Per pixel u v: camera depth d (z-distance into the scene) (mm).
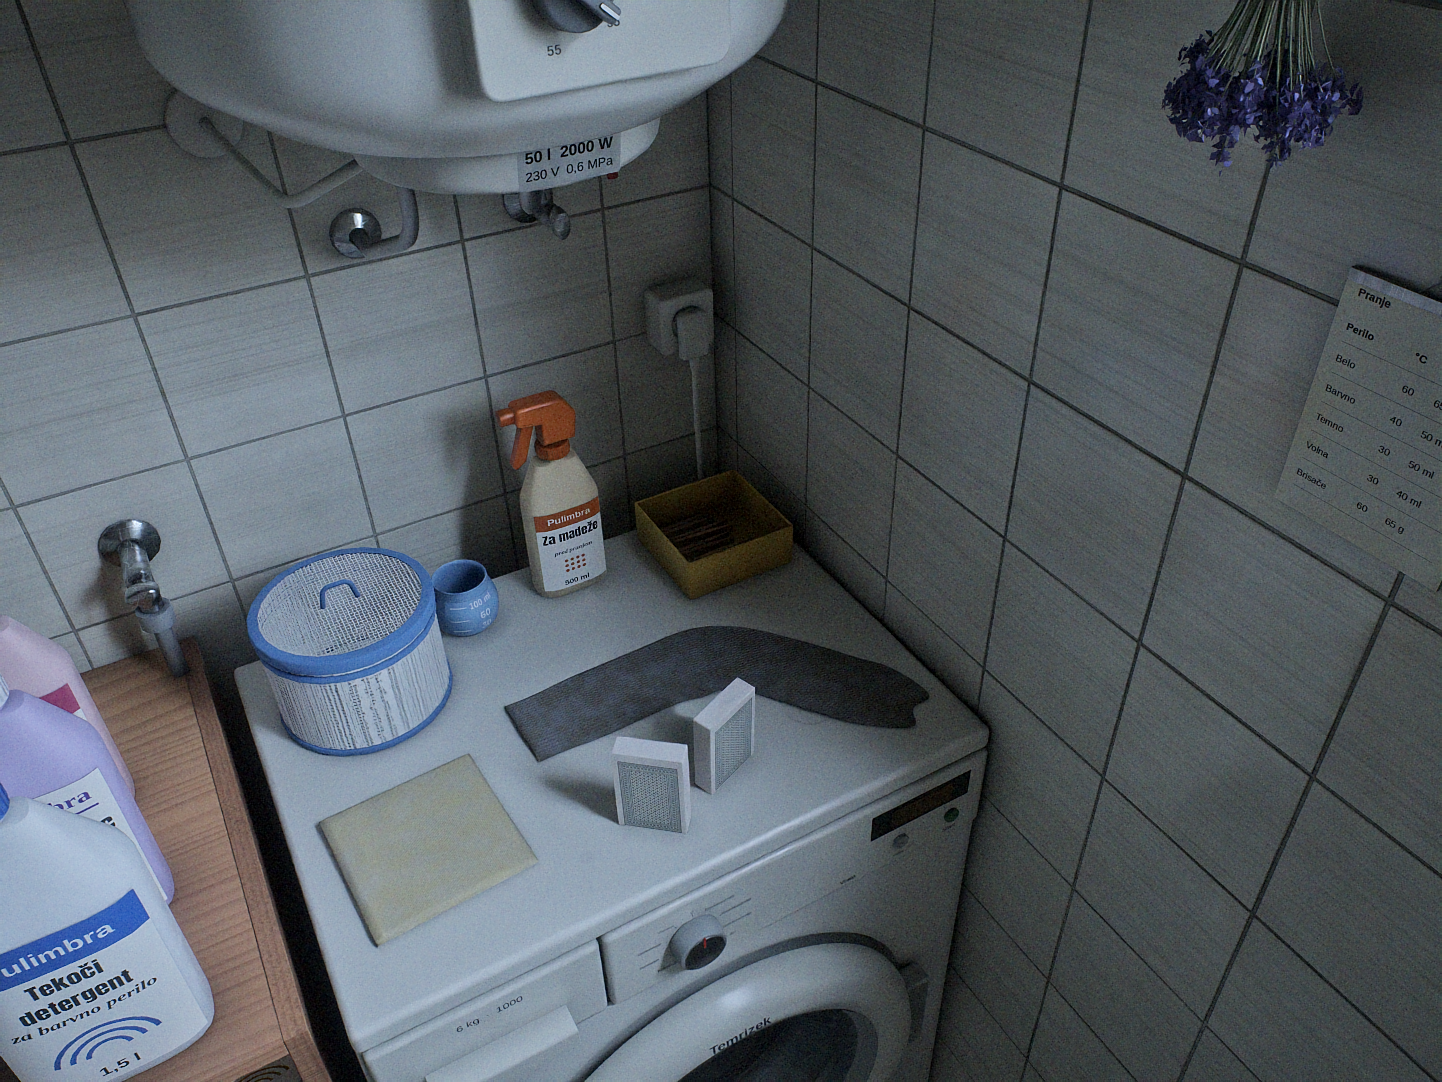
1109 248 746
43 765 788
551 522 1151
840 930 1114
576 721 1061
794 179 1056
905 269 950
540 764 1026
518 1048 903
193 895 924
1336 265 609
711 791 990
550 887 921
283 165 984
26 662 881
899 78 878
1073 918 1039
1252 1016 864
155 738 1064
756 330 1218
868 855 1051
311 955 1199
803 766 1016
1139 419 771
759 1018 1027
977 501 964
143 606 1070
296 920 1159
